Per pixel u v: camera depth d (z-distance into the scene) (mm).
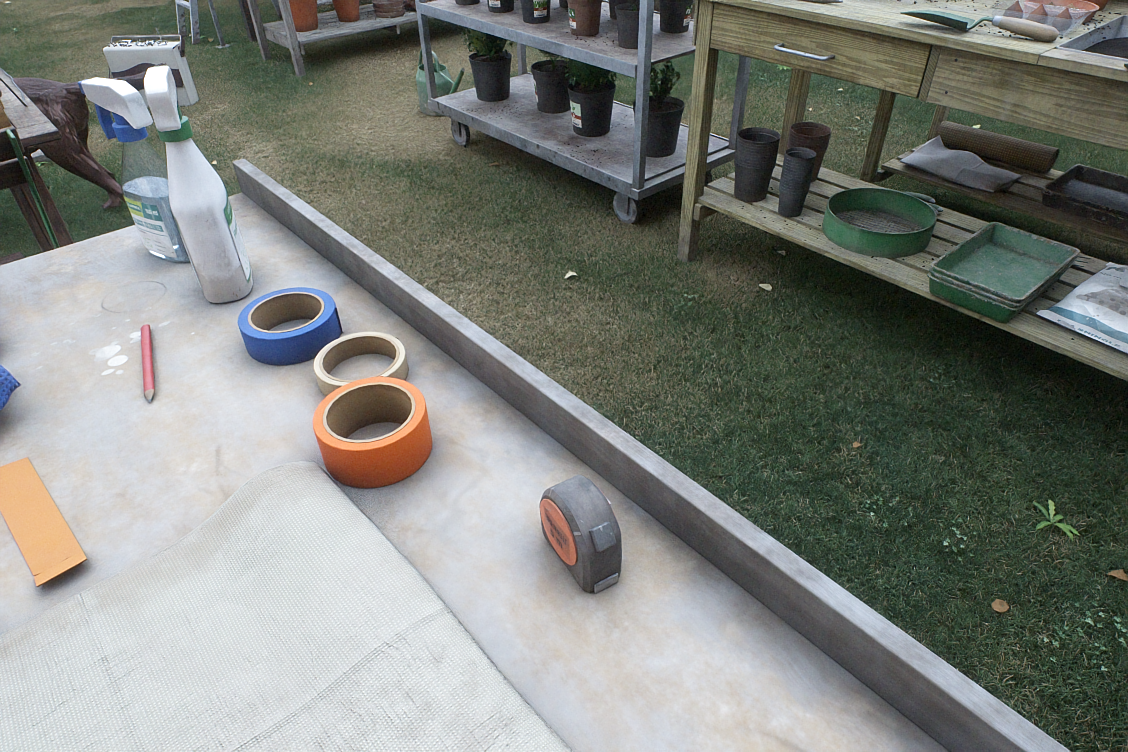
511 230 2719
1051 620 1419
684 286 2384
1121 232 2237
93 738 471
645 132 2424
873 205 2259
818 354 2091
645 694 492
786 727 473
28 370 791
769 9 1858
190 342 826
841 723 474
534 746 453
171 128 769
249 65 4508
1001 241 2017
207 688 496
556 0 3061
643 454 600
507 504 627
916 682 454
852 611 482
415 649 508
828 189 2401
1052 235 2588
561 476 651
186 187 806
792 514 1630
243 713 482
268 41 4926
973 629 1409
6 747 466
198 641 524
